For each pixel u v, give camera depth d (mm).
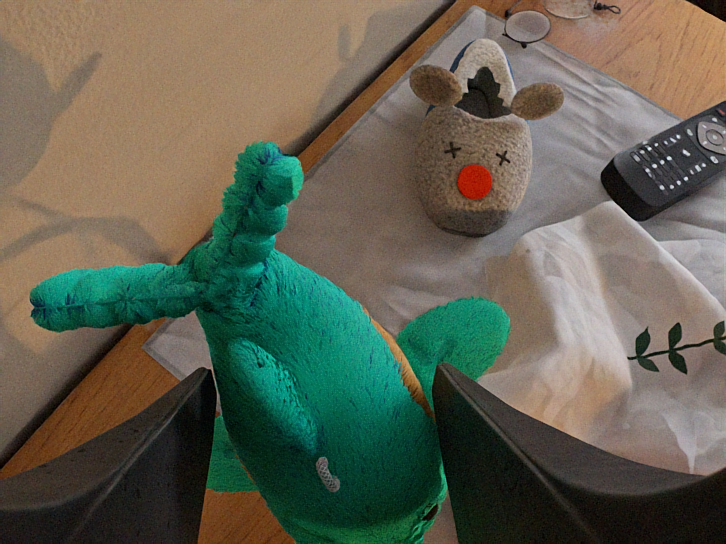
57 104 266
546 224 445
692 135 457
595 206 452
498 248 435
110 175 323
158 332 404
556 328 345
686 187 436
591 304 376
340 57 460
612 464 82
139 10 274
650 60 525
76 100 274
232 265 111
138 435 99
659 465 346
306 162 468
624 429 373
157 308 117
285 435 120
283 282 135
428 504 140
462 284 422
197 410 130
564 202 453
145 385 389
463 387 126
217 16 322
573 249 397
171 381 390
